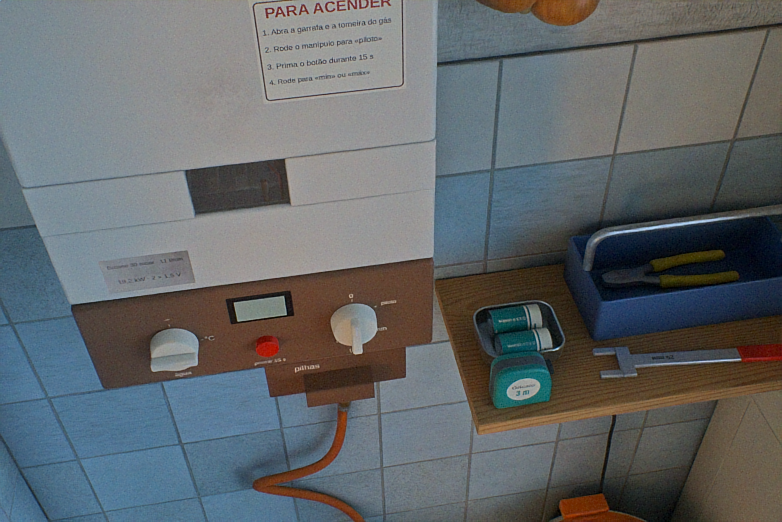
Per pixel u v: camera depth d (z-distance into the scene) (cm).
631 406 98.4
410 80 66.0
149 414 123.0
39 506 134.2
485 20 89.1
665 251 112.5
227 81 63.6
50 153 65.4
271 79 64.0
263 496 142.5
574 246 106.8
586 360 102.5
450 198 104.1
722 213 101.2
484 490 152.6
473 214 106.5
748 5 93.0
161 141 66.2
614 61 94.3
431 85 66.7
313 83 64.8
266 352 83.0
